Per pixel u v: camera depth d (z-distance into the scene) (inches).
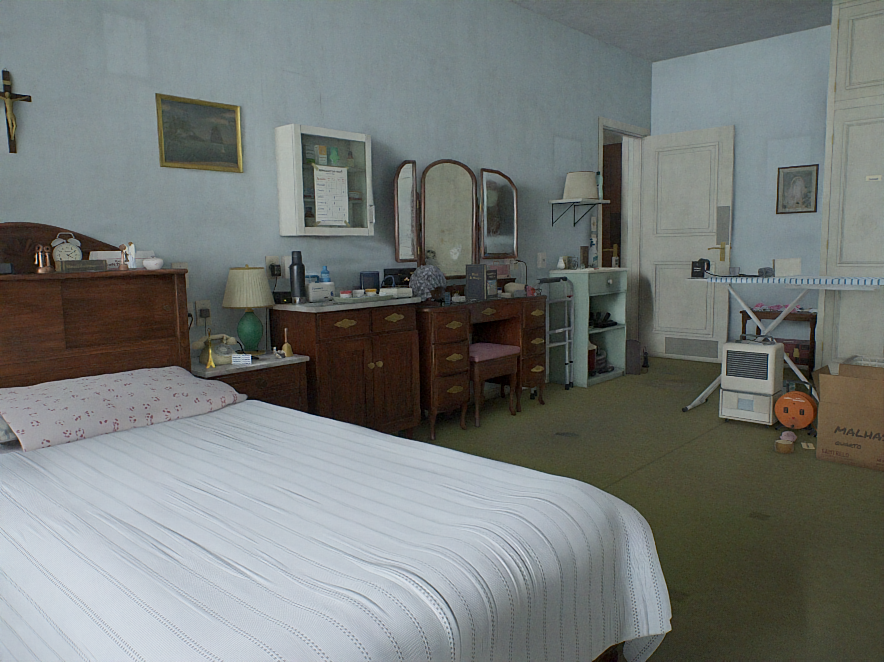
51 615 42.62
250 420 82.22
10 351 88.80
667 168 242.95
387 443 70.36
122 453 69.31
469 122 175.39
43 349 91.70
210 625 36.88
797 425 149.47
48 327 91.98
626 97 236.61
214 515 52.86
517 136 191.13
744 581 84.36
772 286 228.64
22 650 47.77
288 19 133.07
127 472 63.56
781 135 222.10
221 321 126.66
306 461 65.71
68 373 94.05
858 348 191.80
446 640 38.87
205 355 113.66
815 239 218.35
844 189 190.20
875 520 102.06
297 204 129.71
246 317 122.39
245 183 128.46
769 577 85.25
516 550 46.27
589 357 205.80
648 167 248.04
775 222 225.99
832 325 195.80
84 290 95.66
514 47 187.38
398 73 155.76
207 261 123.76
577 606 49.84
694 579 85.09
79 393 80.89
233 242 127.42
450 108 169.65
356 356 130.98
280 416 82.86
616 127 231.83
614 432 152.85
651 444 143.12
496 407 178.92
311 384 126.33
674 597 80.84
